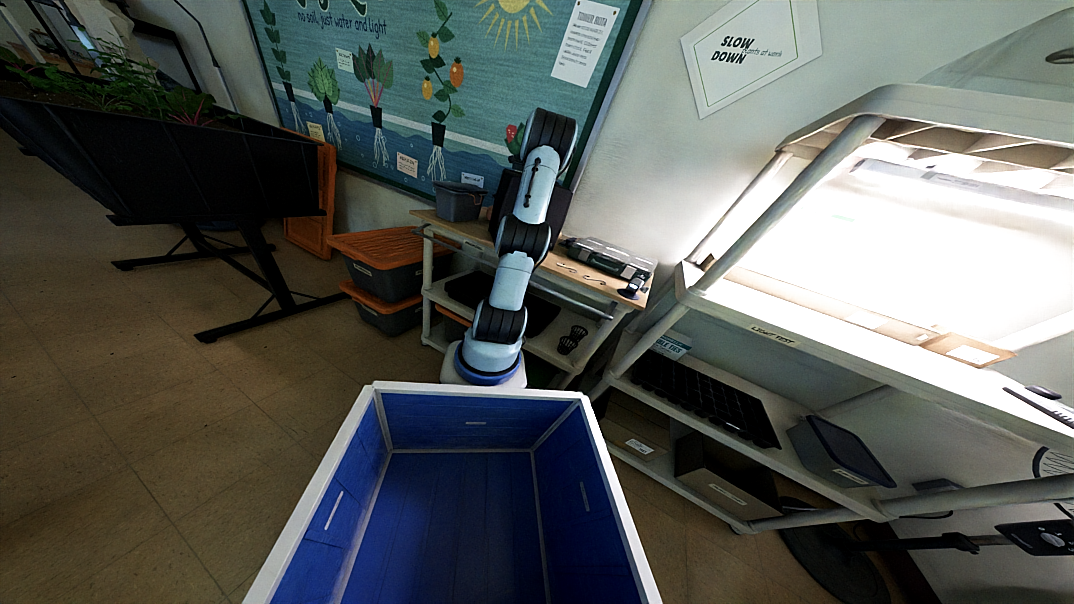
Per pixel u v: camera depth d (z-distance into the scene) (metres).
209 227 1.973
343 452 0.436
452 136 1.227
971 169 0.520
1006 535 0.717
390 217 1.776
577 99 0.921
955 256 0.708
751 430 0.814
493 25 0.927
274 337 1.297
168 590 0.611
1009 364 0.762
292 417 1.000
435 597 0.587
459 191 0.842
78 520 0.667
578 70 0.877
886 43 0.598
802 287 0.761
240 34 1.565
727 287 0.769
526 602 0.615
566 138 0.470
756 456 0.787
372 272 1.179
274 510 0.769
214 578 0.641
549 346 1.054
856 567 0.999
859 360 0.542
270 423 0.964
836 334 0.632
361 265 1.204
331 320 1.492
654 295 1.078
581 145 0.989
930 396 0.515
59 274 1.308
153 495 0.736
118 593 0.592
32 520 0.650
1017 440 0.839
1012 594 0.816
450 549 0.661
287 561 0.319
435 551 0.652
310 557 0.389
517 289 0.546
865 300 0.840
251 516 0.747
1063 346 0.699
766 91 0.717
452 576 0.620
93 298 1.237
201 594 0.617
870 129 0.396
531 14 0.862
